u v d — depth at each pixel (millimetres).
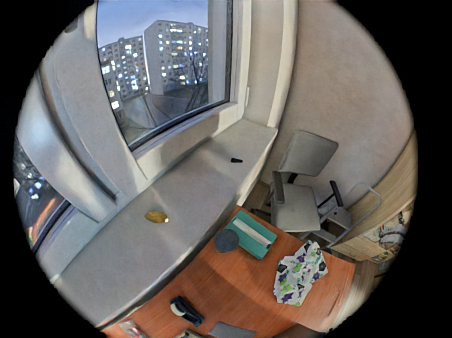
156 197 246
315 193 1005
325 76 432
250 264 333
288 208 754
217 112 327
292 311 145
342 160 646
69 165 81
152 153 212
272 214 755
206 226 207
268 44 250
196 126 282
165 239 183
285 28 185
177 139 251
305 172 811
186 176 291
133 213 213
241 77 326
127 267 129
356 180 587
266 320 144
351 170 604
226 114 365
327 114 582
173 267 152
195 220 215
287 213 731
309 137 607
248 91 393
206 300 233
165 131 253
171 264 151
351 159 573
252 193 1386
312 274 243
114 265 122
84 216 114
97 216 140
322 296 143
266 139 409
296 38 365
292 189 873
